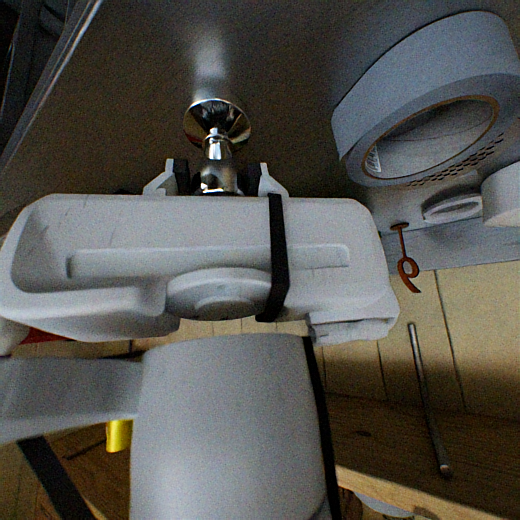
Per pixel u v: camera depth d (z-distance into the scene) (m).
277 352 0.076
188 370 0.068
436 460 0.309
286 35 0.131
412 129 0.210
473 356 0.443
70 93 0.157
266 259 0.116
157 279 0.099
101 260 0.103
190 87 0.158
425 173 0.206
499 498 0.246
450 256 0.470
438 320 0.479
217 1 0.115
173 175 0.148
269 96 0.168
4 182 0.250
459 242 0.465
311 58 0.144
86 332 0.101
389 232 0.521
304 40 0.134
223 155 0.163
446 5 0.122
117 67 0.142
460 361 0.452
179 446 0.060
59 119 0.177
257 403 0.065
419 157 0.203
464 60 0.120
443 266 0.474
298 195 0.321
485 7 0.124
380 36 0.135
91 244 0.104
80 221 0.109
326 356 0.598
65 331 0.096
